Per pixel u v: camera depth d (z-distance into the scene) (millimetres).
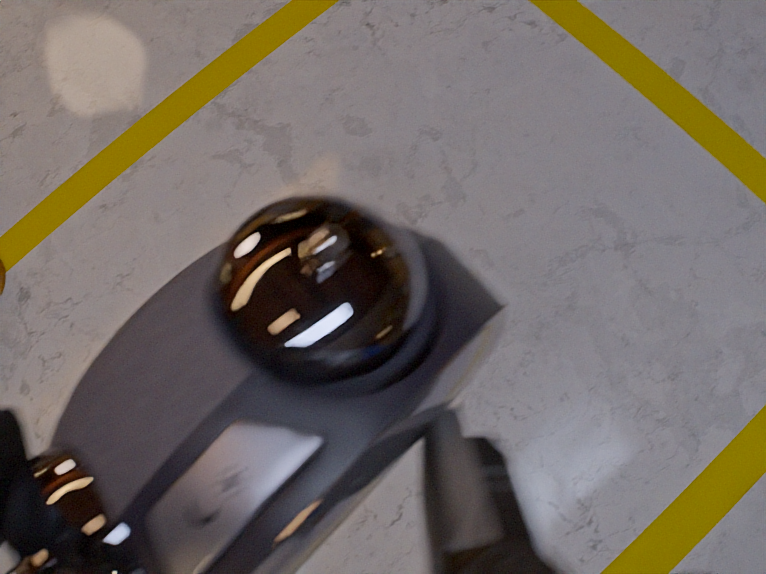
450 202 467
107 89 523
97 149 507
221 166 492
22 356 462
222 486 78
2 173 509
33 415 449
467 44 504
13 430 104
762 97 470
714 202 450
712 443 404
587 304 437
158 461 80
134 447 83
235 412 81
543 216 458
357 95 499
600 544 394
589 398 420
